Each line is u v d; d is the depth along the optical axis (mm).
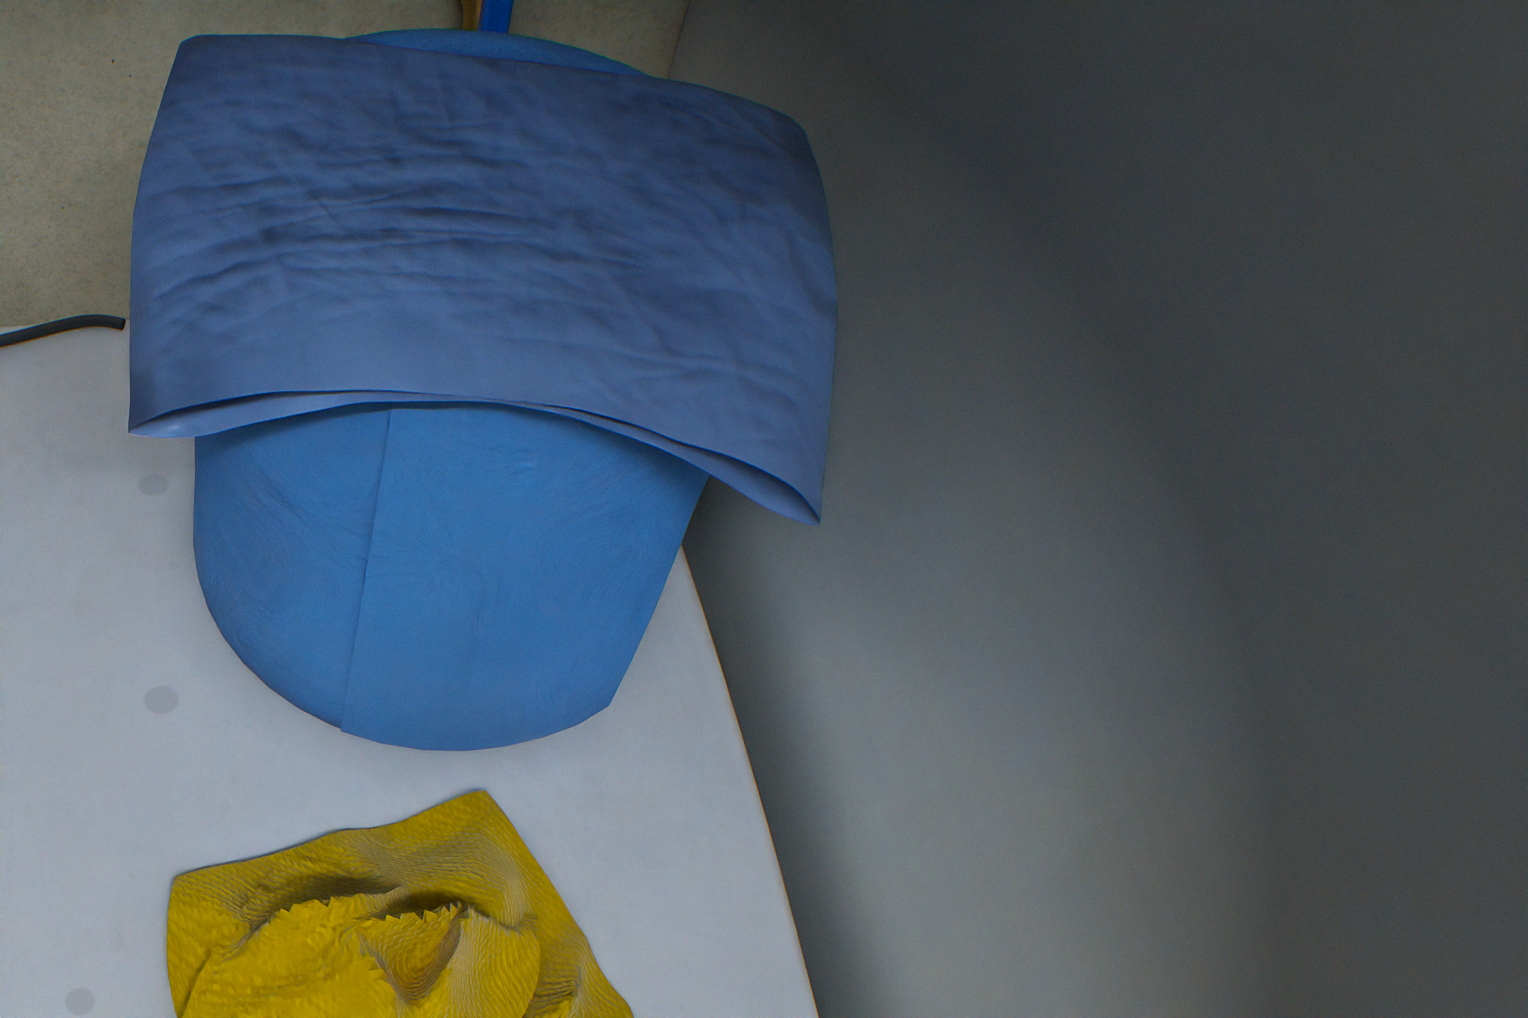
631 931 471
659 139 377
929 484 390
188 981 459
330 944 423
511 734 494
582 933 462
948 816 398
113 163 589
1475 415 209
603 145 377
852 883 466
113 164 590
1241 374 257
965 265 353
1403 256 220
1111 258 292
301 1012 426
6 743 508
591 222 358
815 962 500
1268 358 250
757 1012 456
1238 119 251
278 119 379
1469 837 215
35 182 597
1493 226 206
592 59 407
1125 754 310
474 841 471
